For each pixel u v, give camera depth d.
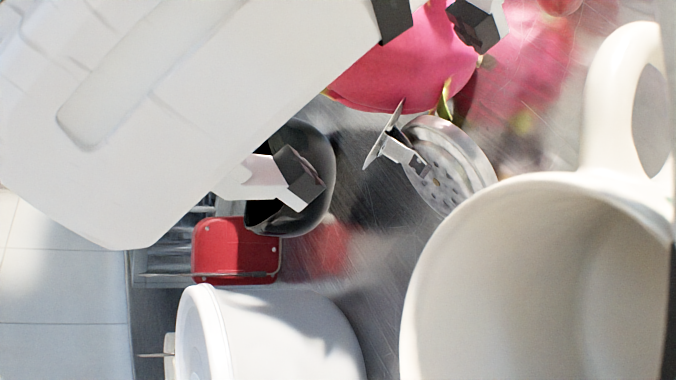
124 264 0.875
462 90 0.242
